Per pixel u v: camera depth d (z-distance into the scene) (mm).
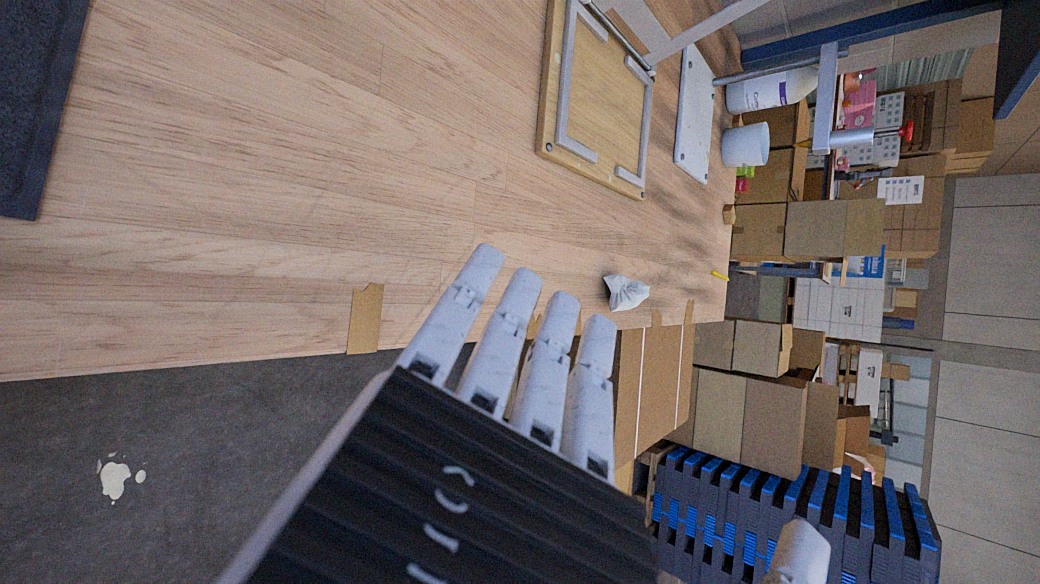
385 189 322
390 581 57
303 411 1151
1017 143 7491
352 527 60
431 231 358
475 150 390
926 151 4981
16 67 179
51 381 789
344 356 1232
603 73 535
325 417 1200
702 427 2873
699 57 808
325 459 74
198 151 232
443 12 352
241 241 250
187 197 229
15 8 178
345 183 297
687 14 772
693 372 2929
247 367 1039
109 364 210
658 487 2837
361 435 74
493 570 69
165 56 219
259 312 260
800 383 2647
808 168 5406
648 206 696
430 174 353
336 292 297
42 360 193
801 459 2764
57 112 189
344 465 68
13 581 769
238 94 244
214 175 238
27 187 183
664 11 693
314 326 287
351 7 292
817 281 7534
